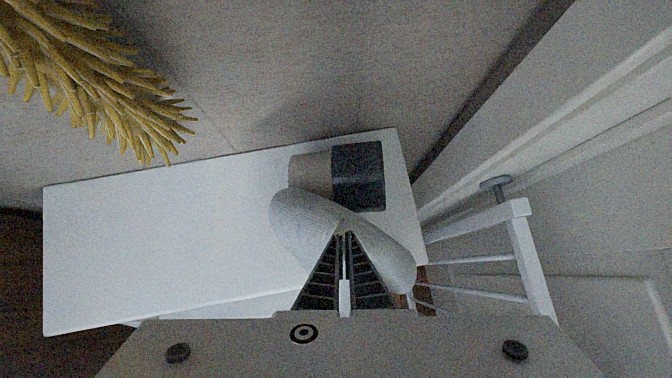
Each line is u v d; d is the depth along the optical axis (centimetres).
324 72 28.3
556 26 22.7
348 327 9.7
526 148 30.8
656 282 32.1
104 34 16.5
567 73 22.4
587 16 20.2
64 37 13.1
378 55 27.4
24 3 12.3
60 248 38.6
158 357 8.7
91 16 15.5
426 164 59.4
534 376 7.9
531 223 48.4
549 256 47.2
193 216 39.5
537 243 47.8
